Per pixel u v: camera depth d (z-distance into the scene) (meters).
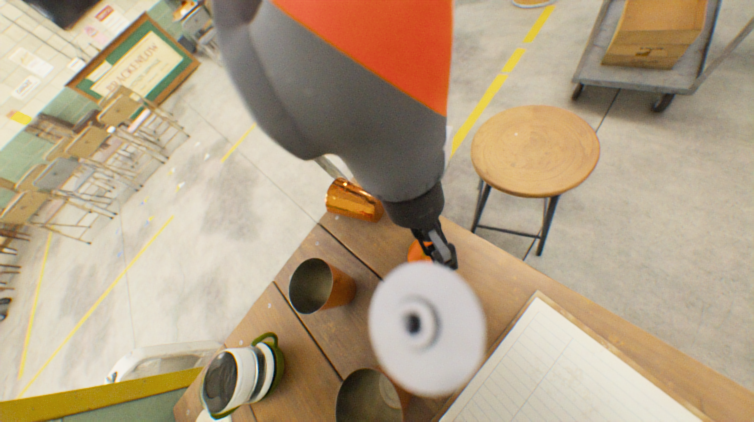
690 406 0.213
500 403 0.267
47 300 2.729
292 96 0.128
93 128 2.609
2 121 4.229
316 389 0.354
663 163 0.999
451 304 0.093
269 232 1.753
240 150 2.494
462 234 0.377
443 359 0.085
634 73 1.059
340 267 0.435
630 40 0.990
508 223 1.139
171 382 0.475
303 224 1.657
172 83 4.636
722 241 0.819
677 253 0.854
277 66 0.122
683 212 0.900
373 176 0.188
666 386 0.225
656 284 0.840
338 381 0.348
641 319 0.815
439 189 0.240
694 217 0.880
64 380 1.912
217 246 1.916
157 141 3.706
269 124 0.138
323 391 0.349
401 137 0.156
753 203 0.828
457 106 1.604
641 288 0.852
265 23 0.118
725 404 0.207
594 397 0.240
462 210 1.259
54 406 0.333
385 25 0.109
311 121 0.138
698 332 0.746
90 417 0.353
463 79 1.699
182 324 1.671
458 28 2.000
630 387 0.233
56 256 3.245
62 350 2.125
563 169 0.583
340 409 0.250
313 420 0.336
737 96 0.996
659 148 1.030
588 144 0.586
